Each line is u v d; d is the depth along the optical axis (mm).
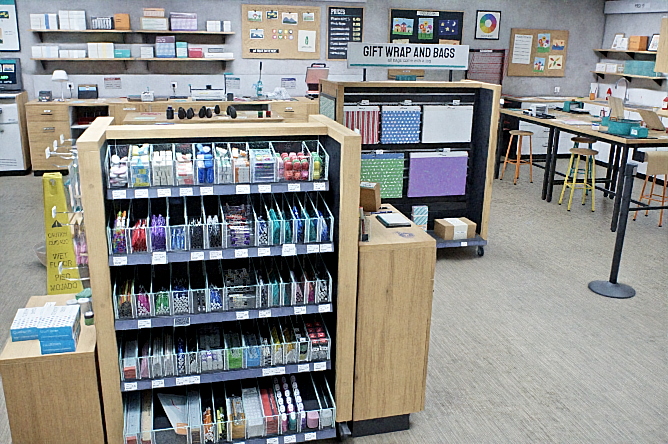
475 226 4988
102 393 2472
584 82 9702
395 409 2760
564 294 4363
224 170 2340
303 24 8343
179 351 2435
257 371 2501
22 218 5826
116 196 2254
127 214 2500
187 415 2555
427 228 5195
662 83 8412
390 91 4768
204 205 2570
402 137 4846
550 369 3357
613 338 3723
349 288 2502
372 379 2682
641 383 3229
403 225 2726
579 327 3861
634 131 5621
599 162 9000
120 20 7583
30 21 7519
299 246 2390
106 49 7625
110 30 7556
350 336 2568
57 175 3558
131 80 8004
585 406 3017
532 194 7193
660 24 8392
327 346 2776
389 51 4692
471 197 5178
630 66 8773
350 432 2655
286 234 2379
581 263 4984
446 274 4690
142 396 2572
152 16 7664
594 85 9577
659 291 4447
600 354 3528
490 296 4304
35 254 4896
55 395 2325
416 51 4745
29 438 2348
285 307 2450
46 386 2306
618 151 6888
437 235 5055
